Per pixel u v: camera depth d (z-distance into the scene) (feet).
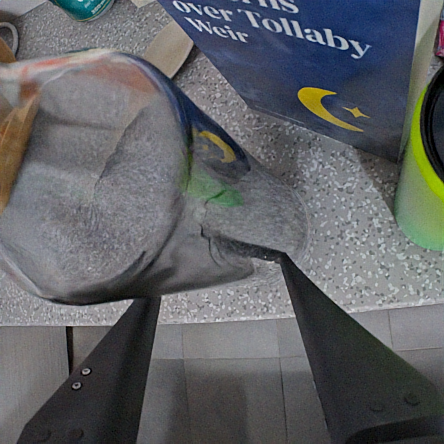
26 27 1.403
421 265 0.771
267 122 0.949
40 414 0.355
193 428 4.019
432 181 0.351
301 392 3.637
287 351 3.750
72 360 4.779
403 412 0.302
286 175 0.913
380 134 0.689
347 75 0.520
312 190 0.884
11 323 1.217
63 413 0.352
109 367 0.418
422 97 0.361
